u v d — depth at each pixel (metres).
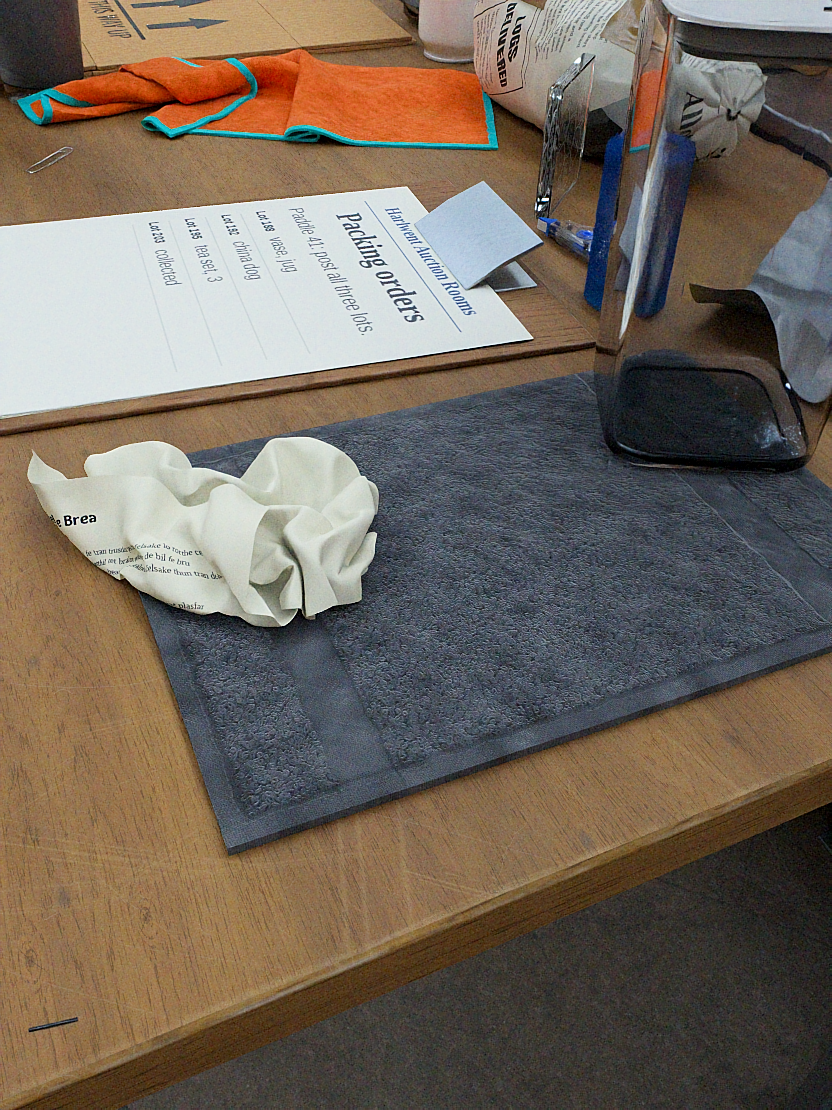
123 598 0.378
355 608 0.371
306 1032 1.048
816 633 0.369
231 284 0.560
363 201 0.652
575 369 0.512
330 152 0.729
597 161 0.731
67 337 0.511
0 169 0.687
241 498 0.367
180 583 0.362
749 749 0.334
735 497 0.429
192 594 0.361
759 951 1.129
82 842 0.300
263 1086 1.007
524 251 0.559
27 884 0.290
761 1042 1.054
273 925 0.282
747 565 0.396
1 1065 0.252
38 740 0.328
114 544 0.386
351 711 0.335
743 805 0.318
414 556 0.395
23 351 0.500
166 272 0.568
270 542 0.376
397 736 0.328
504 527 0.410
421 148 0.740
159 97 0.771
